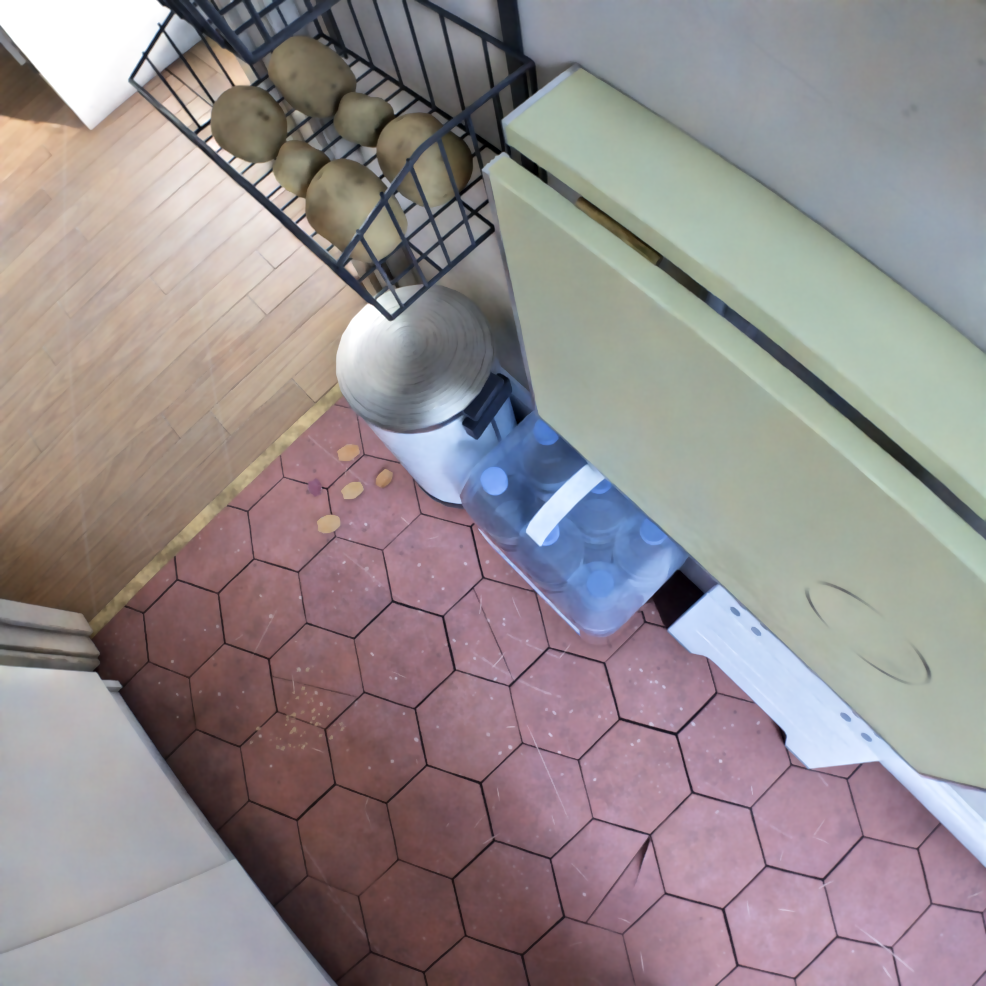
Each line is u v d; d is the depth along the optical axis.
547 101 0.365
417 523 1.152
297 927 1.003
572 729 1.033
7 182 1.548
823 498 0.364
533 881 0.981
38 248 1.459
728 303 0.333
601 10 0.321
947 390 0.292
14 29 1.221
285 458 1.218
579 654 1.062
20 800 0.712
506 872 0.989
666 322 0.357
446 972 0.959
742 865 0.947
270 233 1.361
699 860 0.957
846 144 0.274
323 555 1.160
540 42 0.380
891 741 0.595
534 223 0.389
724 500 0.489
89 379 1.330
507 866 0.991
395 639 1.106
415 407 0.783
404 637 1.104
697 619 0.931
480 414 0.795
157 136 1.497
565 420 0.671
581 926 0.954
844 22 0.227
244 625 1.146
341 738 1.075
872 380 0.298
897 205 0.277
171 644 1.155
